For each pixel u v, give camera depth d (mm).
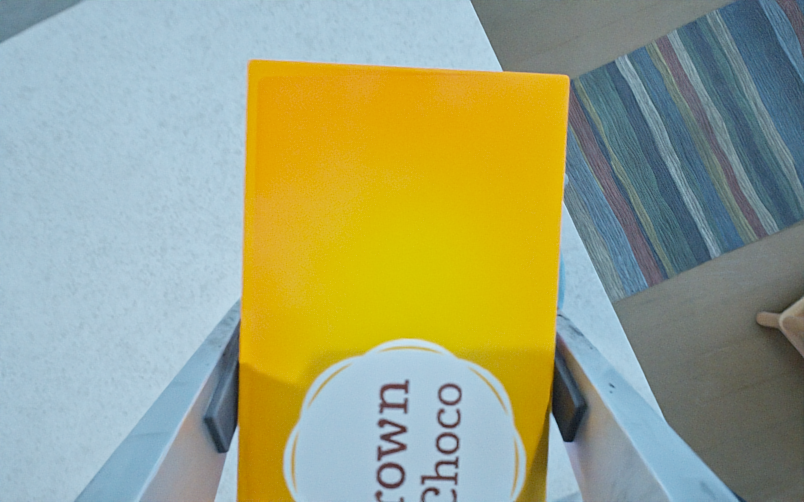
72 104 510
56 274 507
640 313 1317
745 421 1288
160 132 501
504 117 75
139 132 503
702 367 1301
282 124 74
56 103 511
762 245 1295
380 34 484
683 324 1307
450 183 75
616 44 1340
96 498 51
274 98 74
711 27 1314
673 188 1312
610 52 1340
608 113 1331
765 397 1286
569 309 462
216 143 496
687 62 1317
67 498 500
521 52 1361
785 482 1276
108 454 497
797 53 1294
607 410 64
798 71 1292
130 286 500
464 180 75
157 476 55
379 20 484
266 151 74
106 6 509
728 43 1309
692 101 1314
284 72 74
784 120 1293
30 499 503
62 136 510
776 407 1283
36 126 513
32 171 512
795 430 1277
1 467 507
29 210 511
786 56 1296
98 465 498
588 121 1335
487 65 474
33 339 507
